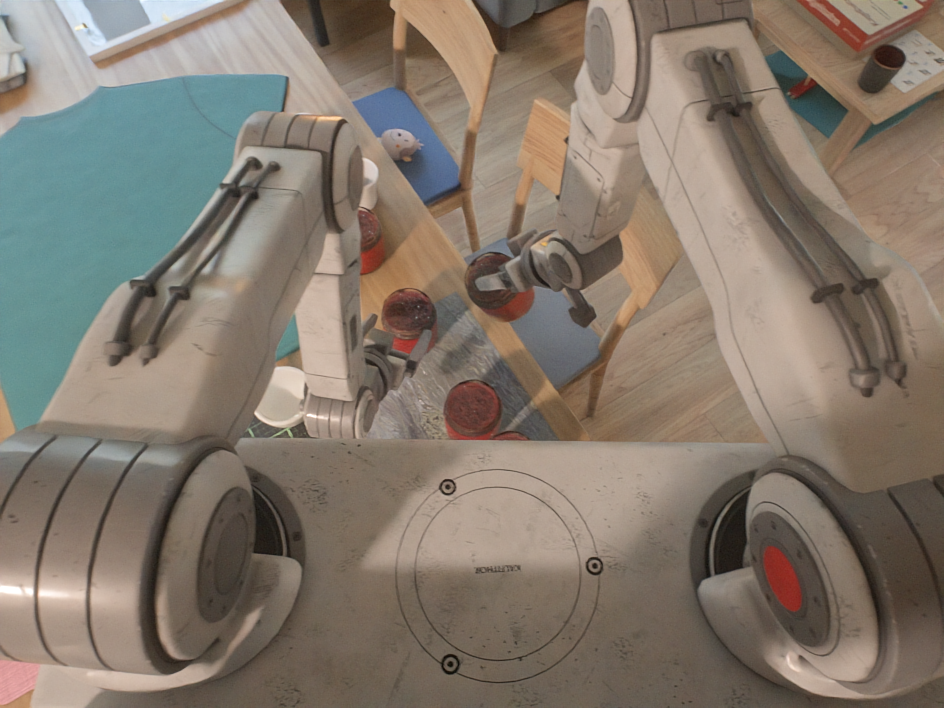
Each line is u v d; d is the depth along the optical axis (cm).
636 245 117.4
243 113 126.9
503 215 209.0
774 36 195.3
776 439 32.7
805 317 29.7
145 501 27.0
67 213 117.2
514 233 148.4
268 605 34.9
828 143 195.1
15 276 111.8
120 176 120.6
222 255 39.6
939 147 221.6
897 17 174.7
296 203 44.7
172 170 121.2
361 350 70.8
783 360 30.3
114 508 26.8
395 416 102.4
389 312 100.6
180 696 37.7
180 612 27.6
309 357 66.7
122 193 119.0
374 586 40.2
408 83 231.6
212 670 33.2
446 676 38.2
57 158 122.2
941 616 26.2
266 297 40.0
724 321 35.7
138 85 129.8
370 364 80.2
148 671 27.8
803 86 212.2
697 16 38.8
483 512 42.1
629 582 40.4
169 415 30.7
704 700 37.8
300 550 40.9
